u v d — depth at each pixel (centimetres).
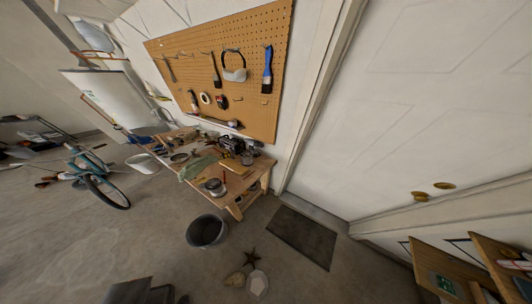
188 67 86.8
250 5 46.2
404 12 37.2
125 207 126.2
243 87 71.0
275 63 52.7
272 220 133.5
